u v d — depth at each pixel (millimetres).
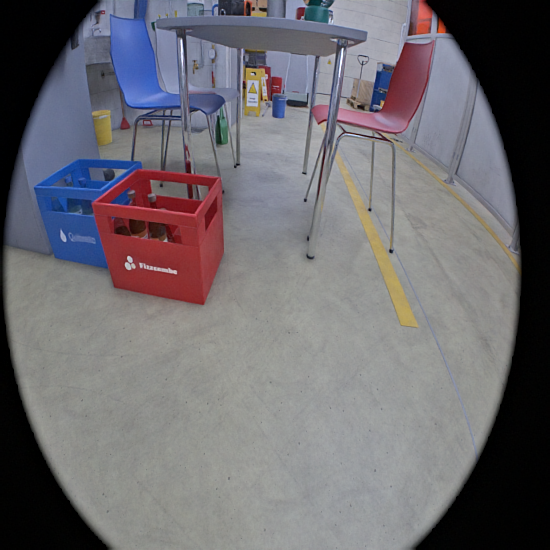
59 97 928
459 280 1097
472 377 710
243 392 659
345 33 677
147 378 662
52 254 1024
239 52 1641
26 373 604
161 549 402
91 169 1228
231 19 701
